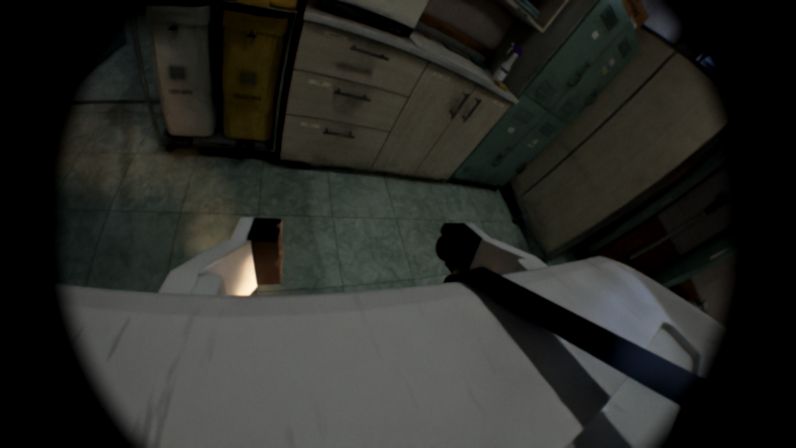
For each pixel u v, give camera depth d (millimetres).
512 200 2333
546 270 64
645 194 1114
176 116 874
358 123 1164
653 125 1031
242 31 701
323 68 866
